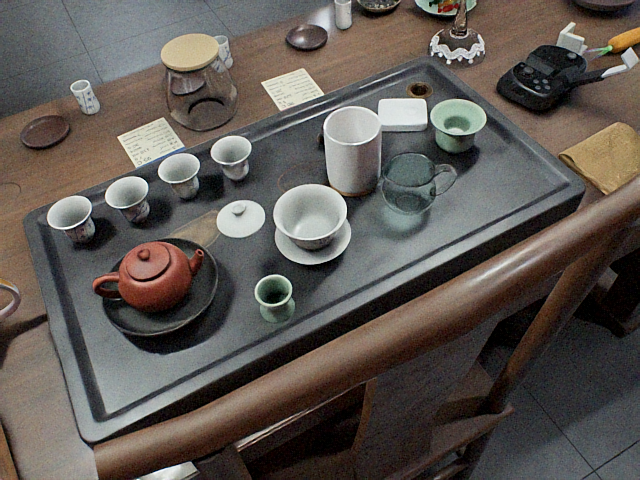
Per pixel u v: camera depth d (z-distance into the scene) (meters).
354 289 0.730
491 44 1.113
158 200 0.850
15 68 2.443
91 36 2.565
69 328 0.709
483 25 1.156
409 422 0.714
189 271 0.692
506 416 0.925
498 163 0.854
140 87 1.097
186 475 0.637
